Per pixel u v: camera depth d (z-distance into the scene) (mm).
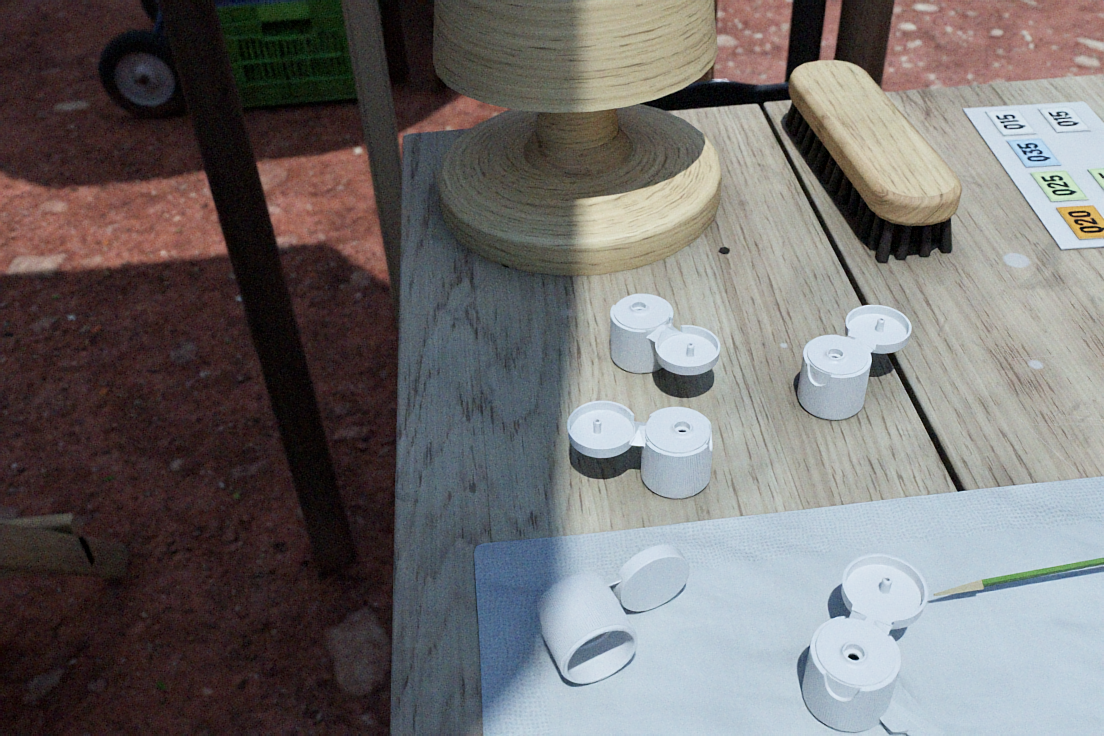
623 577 373
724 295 528
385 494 1530
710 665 370
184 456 1604
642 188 560
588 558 408
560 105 497
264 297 1136
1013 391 467
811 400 457
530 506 430
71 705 1290
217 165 1034
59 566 1234
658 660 372
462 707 363
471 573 406
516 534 419
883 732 347
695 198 557
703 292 531
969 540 406
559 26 478
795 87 616
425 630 387
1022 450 441
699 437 419
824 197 591
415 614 393
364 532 1477
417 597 398
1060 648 368
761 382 479
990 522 412
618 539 414
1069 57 2459
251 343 1799
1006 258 541
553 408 473
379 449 1597
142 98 2401
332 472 1334
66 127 2418
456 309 530
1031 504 418
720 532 414
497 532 420
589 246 535
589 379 486
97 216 2124
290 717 1264
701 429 422
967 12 2660
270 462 1584
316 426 1276
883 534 410
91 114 2465
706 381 481
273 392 1225
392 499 1522
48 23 2878
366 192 2149
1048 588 387
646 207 550
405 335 516
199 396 1704
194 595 1408
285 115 2418
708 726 353
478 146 603
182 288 1926
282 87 2410
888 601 362
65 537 1258
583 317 520
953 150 623
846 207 582
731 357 493
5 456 1620
